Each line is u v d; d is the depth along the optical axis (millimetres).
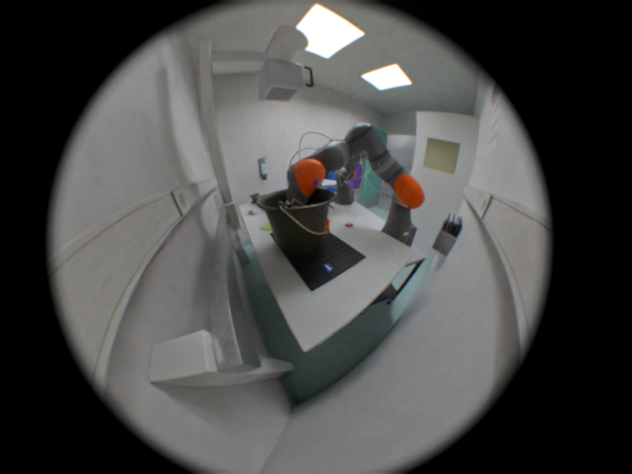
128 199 112
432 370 98
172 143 296
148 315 108
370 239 593
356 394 232
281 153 1564
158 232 166
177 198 260
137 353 52
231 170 1368
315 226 439
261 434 103
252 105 1014
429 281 725
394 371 212
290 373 642
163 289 174
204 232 582
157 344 87
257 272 1520
